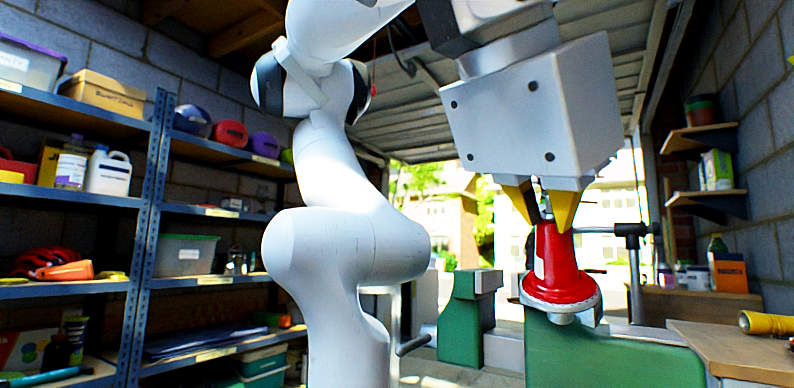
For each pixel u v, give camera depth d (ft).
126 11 6.366
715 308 4.697
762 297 4.506
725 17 5.078
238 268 6.425
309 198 1.769
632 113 8.100
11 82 3.967
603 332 1.082
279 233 1.314
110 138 5.934
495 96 0.700
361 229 1.455
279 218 1.366
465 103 0.787
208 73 7.563
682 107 7.827
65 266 4.435
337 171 1.717
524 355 1.144
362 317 1.402
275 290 8.622
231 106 7.999
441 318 1.304
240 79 8.247
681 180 7.797
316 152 1.809
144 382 6.180
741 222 5.009
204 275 6.009
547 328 1.104
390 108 8.160
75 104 4.448
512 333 1.285
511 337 1.222
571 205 0.736
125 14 6.265
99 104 4.823
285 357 7.650
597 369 1.019
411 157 12.682
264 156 7.092
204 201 7.317
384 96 7.762
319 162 1.756
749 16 4.333
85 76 4.690
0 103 4.564
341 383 1.345
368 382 1.372
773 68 3.853
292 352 8.407
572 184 0.695
